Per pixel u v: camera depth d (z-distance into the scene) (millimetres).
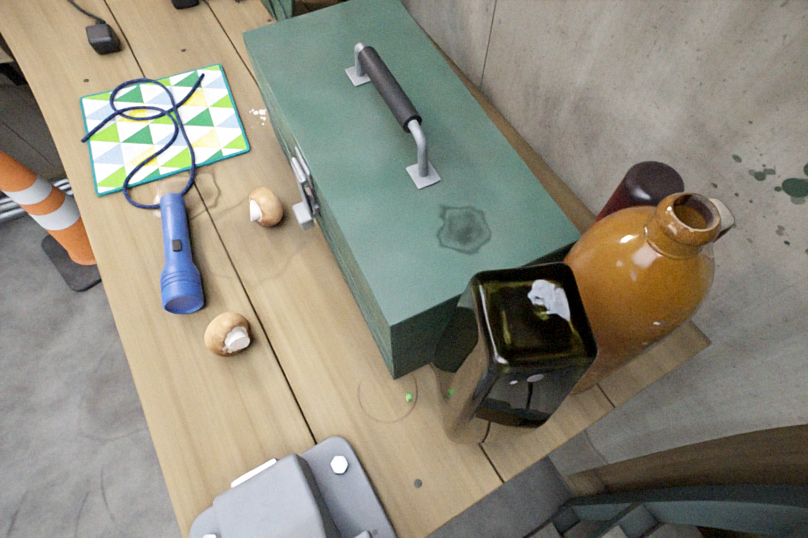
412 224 419
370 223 420
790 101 375
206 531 443
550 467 1294
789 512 535
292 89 497
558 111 602
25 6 806
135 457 1303
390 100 424
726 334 526
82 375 1409
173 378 524
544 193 435
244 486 410
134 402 1372
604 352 383
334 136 467
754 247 449
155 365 531
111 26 798
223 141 679
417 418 504
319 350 539
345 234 414
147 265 590
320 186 439
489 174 446
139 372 527
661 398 685
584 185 622
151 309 562
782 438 640
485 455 489
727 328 520
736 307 497
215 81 736
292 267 589
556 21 537
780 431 637
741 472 737
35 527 1239
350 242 411
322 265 591
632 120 505
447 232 416
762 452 681
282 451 489
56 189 1371
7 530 1241
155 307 563
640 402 739
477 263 401
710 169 451
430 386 520
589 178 607
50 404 1371
